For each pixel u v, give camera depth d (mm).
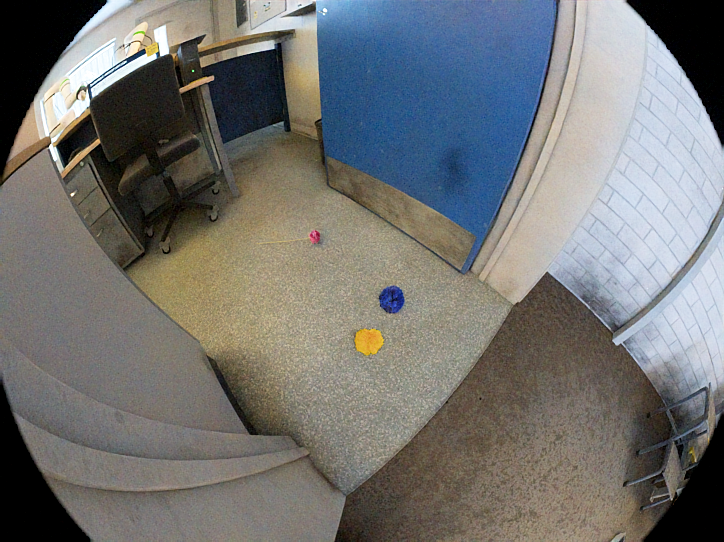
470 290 841
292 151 1568
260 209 1119
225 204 1164
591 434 454
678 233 262
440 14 310
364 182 992
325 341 716
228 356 664
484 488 431
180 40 990
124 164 802
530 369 646
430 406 598
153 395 227
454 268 903
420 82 517
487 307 797
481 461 485
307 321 756
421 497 435
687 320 264
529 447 487
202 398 385
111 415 79
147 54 403
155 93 428
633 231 465
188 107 930
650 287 454
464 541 324
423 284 854
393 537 358
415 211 876
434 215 816
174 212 958
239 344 693
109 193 592
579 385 583
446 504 415
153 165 622
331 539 195
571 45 176
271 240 979
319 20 516
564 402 556
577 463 402
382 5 365
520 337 721
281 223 1047
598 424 468
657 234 363
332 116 863
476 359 681
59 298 97
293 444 496
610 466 333
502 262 751
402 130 683
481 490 428
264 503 178
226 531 90
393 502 430
